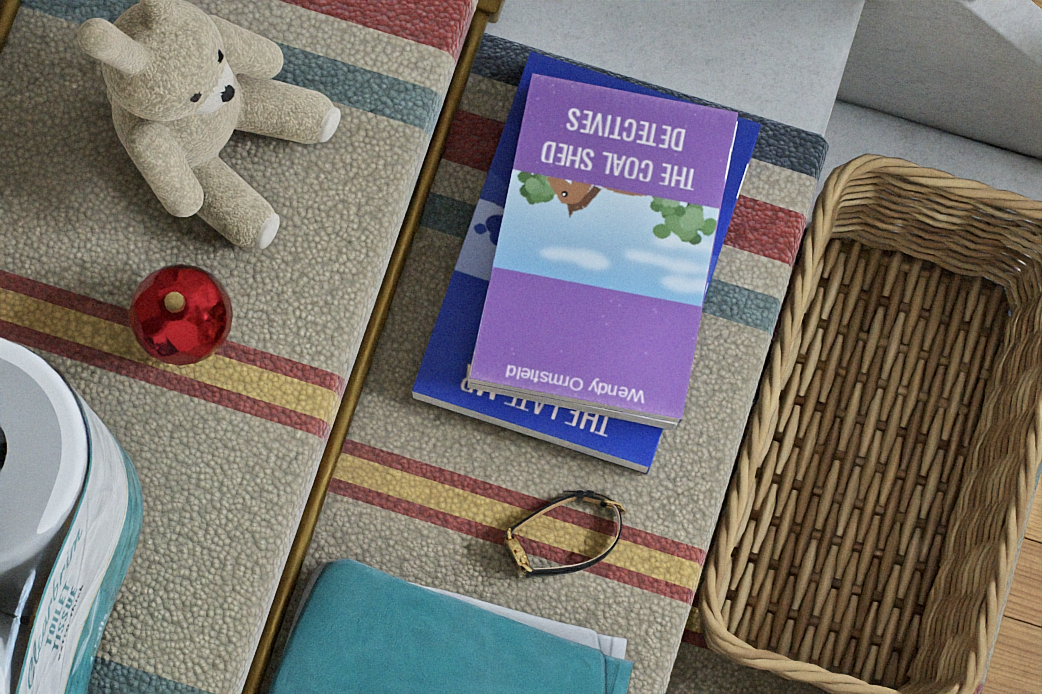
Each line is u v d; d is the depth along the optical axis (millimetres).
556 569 1393
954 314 1659
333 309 1233
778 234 1462
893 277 1664
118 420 1217
